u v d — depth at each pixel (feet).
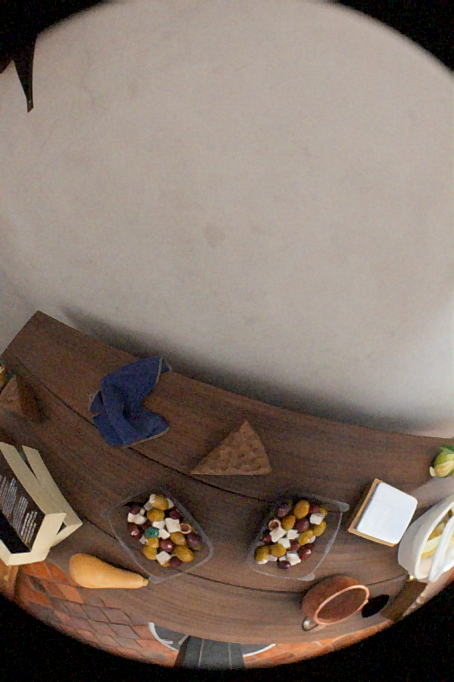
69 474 0.803
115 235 0.953
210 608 0.333
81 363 1.300
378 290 0.670
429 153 0.237
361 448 0.909
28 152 0.596
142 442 0.988
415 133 0.219
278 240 0.706
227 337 1.270
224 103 0.386
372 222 0.508
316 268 0.727
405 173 0.336
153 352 1.873
